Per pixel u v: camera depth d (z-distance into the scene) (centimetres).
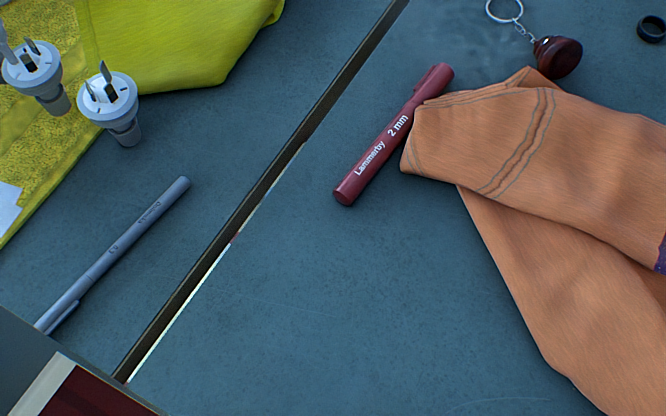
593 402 39.9
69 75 51.1
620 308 41.4
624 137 46.6
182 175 47.8
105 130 49.5
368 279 44.3
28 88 44.3
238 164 48.2
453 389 41.3
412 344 42.5
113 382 19.2
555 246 44.1
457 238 45.6
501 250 43.7
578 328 41.1
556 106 47.7
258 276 44.5
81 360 17.1
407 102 48.9
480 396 41.1
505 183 45.2
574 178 45.5
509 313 43.3
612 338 40.7
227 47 50.6
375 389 41.3
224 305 43.6
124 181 47.6
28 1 54.4
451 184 47.4
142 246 45.5
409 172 46.9
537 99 48.1
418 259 44.9
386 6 54.5
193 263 44.9
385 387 41.3
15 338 14.3
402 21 53.8
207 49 50.7
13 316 13.9
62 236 45.8
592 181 45.7
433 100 48.5
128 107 43.9
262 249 45.3
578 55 49.7
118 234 45.9
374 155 46.6
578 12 54.1
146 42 51.9
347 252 45.2
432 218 46.3
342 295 43.9
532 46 52.6
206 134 49.3
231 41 50.7
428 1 54.7
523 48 52.5
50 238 45.7
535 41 51.7
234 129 49.5
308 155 48.5
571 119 47.3
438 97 49.1
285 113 50.0
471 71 51.6
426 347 42.4
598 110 48.2
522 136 47.0
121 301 43.8
